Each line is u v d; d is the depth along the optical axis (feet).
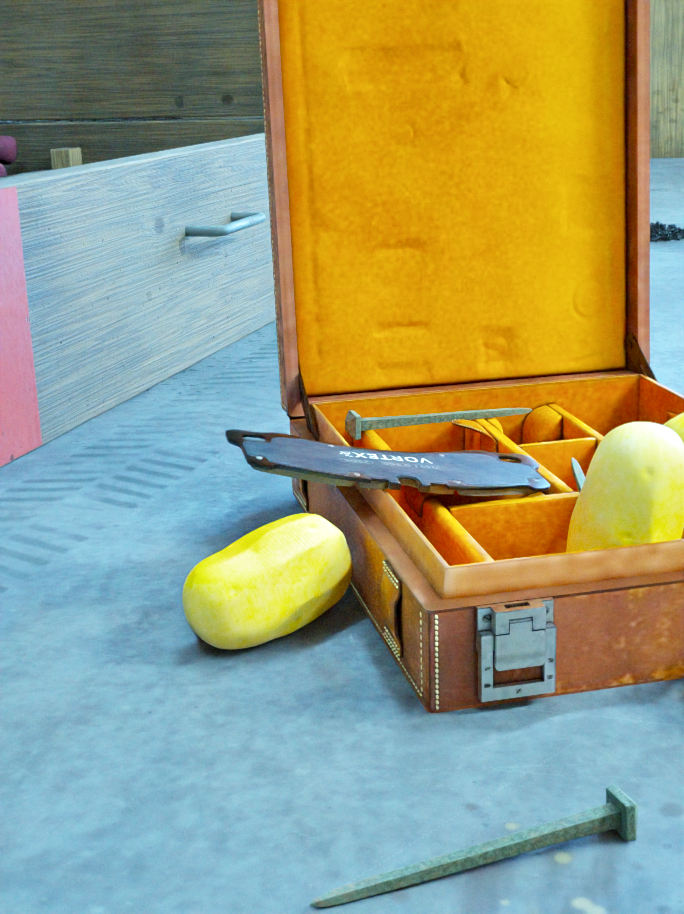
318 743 2.217
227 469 3.711
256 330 5.568
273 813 2.016
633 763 2.122
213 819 2.006
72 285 4.104
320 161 3.348
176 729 2.279
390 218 3.414
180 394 4.560
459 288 3.493
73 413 4.155
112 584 2.922
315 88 3.310
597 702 2.323
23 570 3.020
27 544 3.183
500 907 1.777
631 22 3.430
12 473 3.741
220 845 1.939
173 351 4.813
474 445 3.377
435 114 3.387
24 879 1.874
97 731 2.282
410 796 2.050
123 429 4.150
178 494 3.511
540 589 2.321
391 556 2.489
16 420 3.843
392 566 2.454
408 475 2.724
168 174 4.691
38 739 2.262
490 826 1.963
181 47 6.867
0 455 3.774
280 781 2.105
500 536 2.769
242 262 5.376
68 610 2.791
